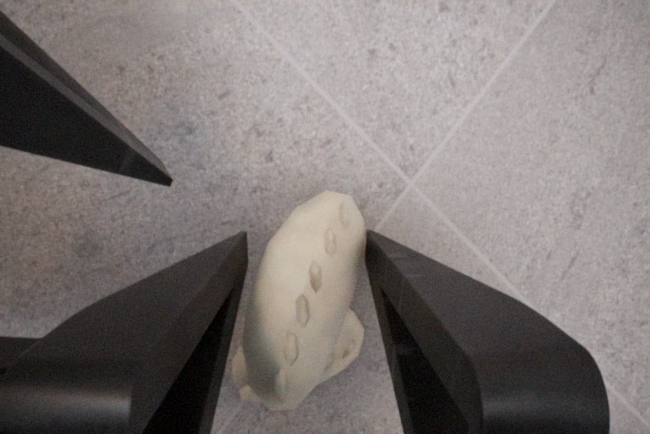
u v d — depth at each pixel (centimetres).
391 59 18.7
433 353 9.0
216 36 18.4
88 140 8.2
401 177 19.6
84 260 20.1
